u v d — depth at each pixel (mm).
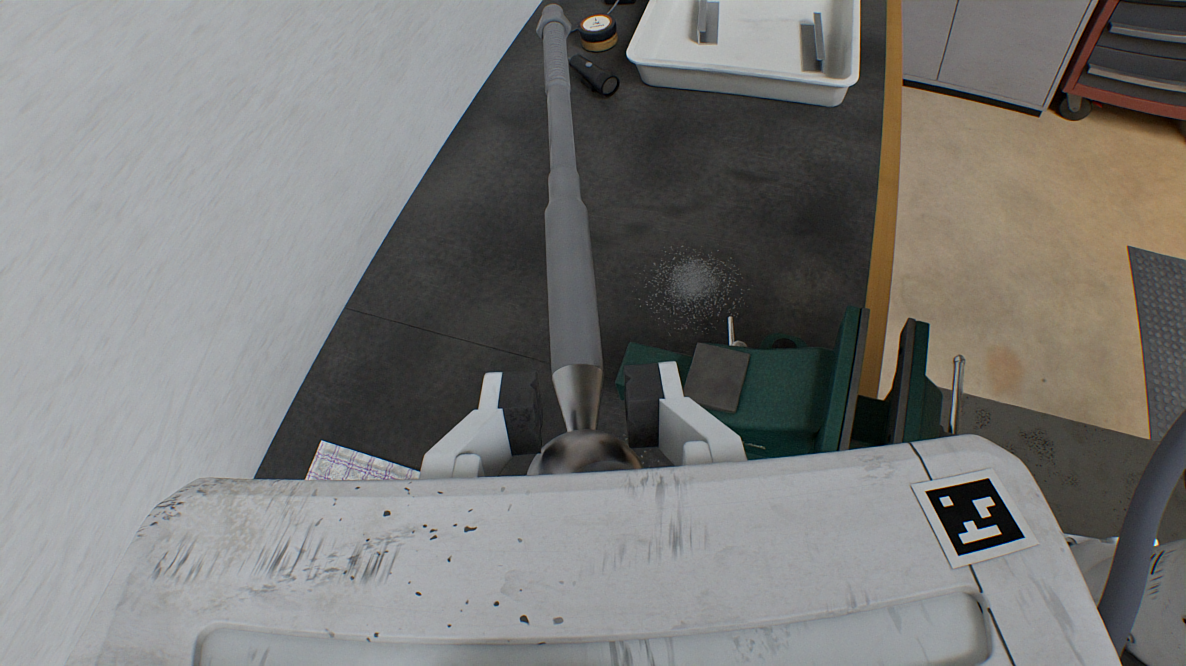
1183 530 457
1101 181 1632
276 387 672
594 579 104
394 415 665
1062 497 502
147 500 511
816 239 695
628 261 721
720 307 670
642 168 794
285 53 571
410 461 634
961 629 89
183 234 510
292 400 702
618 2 1002
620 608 99
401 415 664
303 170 643
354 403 681
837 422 434
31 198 360
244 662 91
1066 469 514
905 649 88
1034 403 1336
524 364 673
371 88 714
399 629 96
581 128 852
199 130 499
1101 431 524
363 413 673
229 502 119
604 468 159
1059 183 1655
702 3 924
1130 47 1440
